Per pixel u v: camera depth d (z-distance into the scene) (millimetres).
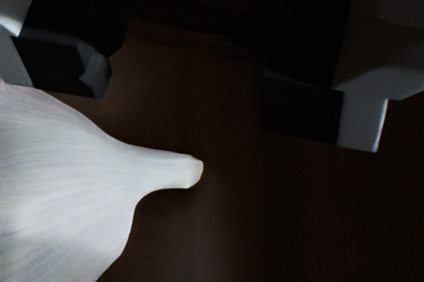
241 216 207
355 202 192
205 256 209
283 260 197
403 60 94
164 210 220
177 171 211
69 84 128
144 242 220
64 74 126
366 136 112
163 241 217
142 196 209
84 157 195
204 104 225
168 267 214
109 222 199
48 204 187
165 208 220
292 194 201
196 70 230
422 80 96
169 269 213
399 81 98
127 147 211
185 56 234
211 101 224
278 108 114
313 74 107
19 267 186
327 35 109
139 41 245
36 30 120
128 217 203
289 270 195
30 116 199
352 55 103
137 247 221
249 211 206
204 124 222
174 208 219
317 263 192
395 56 94
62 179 188
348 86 103
